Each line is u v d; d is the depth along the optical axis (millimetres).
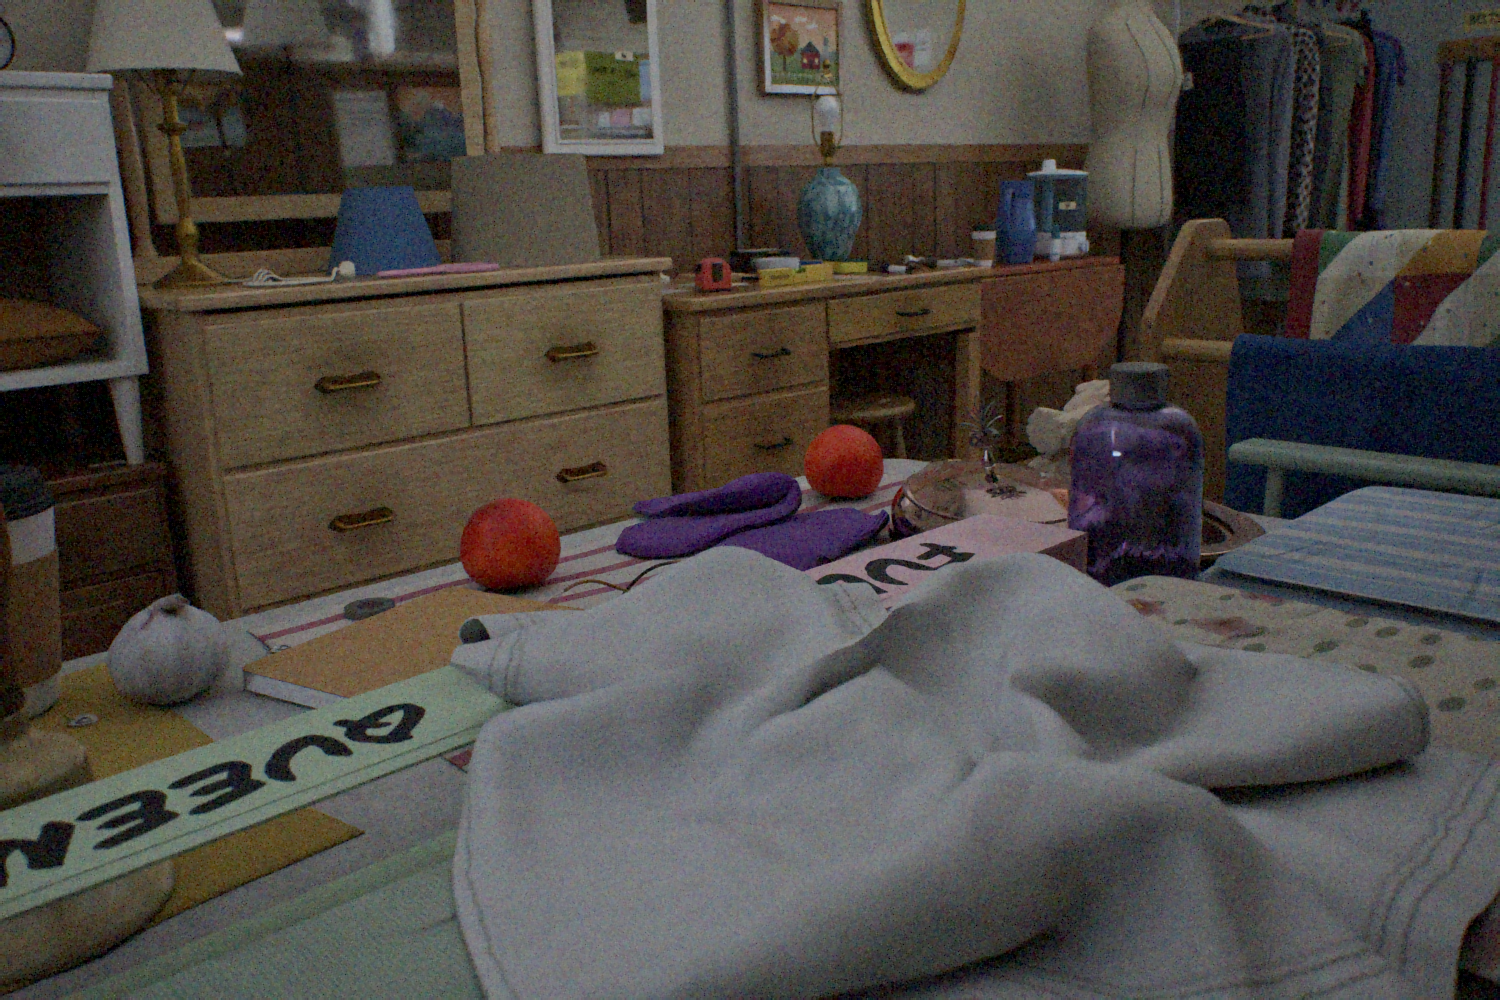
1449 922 288
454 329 2167
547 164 2331
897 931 255
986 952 265
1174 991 260
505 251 2333
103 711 574
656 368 2484
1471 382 1372
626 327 2419
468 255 2363
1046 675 357
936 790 320
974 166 3896
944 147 3779
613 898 295
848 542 776
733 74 3157
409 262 2259
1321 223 4644
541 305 2280
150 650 561
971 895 260
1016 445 4267
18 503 543
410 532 2166
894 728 345
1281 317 5394
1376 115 4622
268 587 2007
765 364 2634
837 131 3467
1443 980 282
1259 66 4114
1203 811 275
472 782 355
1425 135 4859
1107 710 366
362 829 458
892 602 510
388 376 2096
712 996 249
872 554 577
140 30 1930
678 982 250
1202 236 1671
